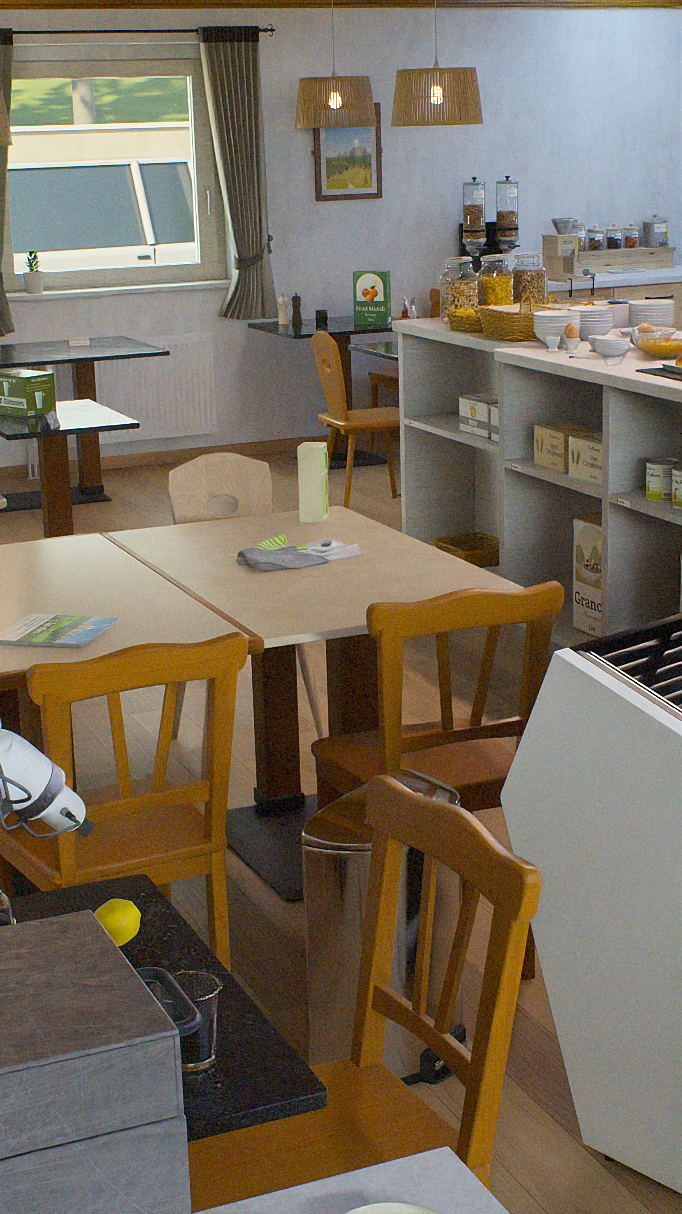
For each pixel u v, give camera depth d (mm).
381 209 10323
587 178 10792
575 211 10811
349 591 4260
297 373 10350
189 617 4026
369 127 10162
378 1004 2675
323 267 10265
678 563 5881
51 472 7003
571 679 3090
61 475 7021
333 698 4373
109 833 3634
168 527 4996
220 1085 2088
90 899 2602
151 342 9862
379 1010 2673
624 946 3119
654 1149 3160
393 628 3643
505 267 7135
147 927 2506
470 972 4006
